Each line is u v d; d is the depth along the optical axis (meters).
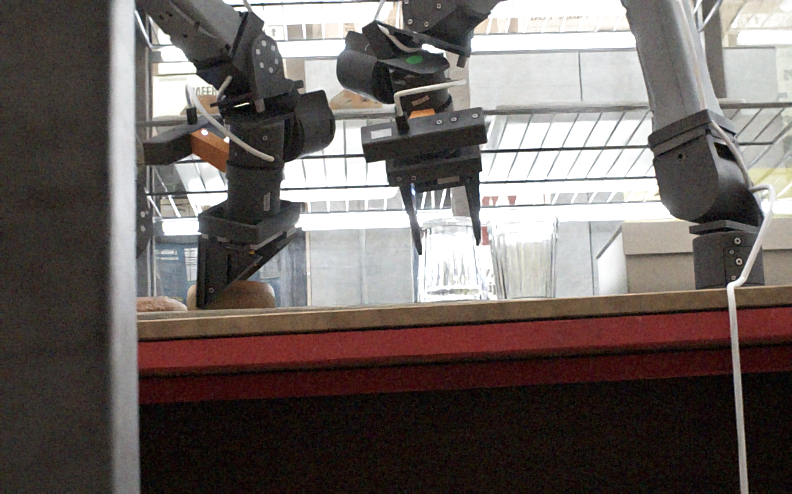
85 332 0.248
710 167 1.433
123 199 0.260
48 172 0.252
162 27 1.641
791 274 1.744
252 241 1.684
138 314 1.693
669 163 1.462
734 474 2.218
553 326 1.300
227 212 1.717
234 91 1.697
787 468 2.221
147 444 2.205
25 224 0.250
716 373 1.557
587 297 1.300
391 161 1.744
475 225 1.761
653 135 1.472
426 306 1.313
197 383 1.602
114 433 0.246
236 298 1.745
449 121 1.640
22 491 0.243
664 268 1.741
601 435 2.223
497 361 1.576
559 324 1.300
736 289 1.289
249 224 1.688
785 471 2.220
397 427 2.218
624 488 2.211
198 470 2.200
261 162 1.687
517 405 2.227
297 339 1.320
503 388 2.231
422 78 1.682
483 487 2.206
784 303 1.283
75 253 0.250
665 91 1.474
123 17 0.266
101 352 0.247
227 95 1.709
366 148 1.641
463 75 2.031
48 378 0.246
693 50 1.453
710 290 1.291
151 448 2.204
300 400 2.221
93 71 0.255
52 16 0.256
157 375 1.602
